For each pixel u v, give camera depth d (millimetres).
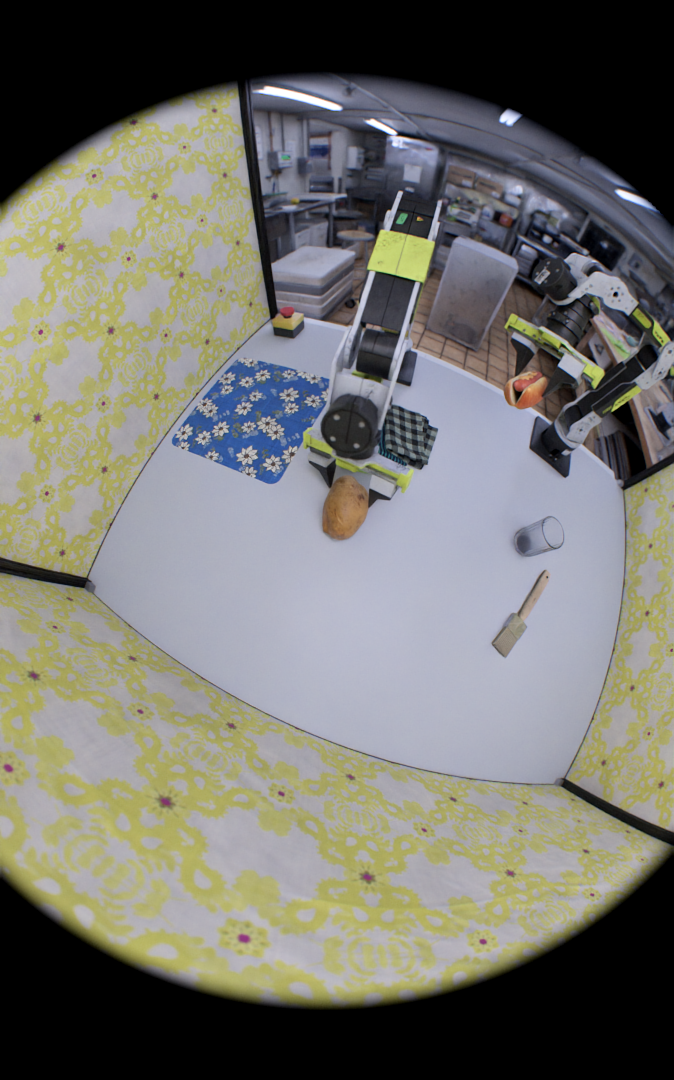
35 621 231
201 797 165
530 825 192
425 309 1883
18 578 271
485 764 383
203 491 524
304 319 676
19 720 96
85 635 306
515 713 410
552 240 1361
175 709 291
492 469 542
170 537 499
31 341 160
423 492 525
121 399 391
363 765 354
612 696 357
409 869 130
